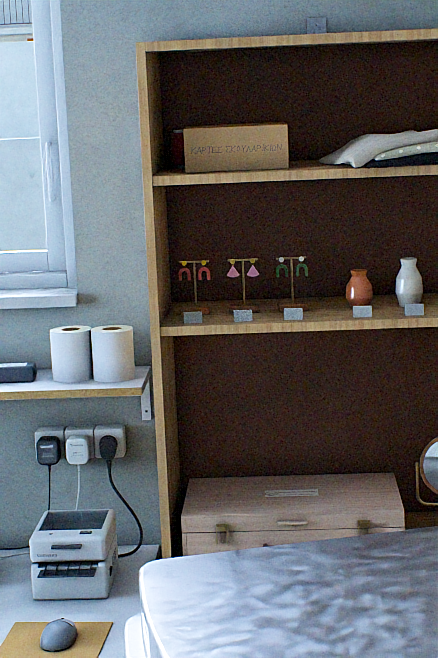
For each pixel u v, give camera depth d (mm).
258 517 2816
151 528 3155
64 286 3159
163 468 2797
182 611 2123
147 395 3096
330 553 2346
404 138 2668
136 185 3020
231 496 2937
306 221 3000
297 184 2986
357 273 2845
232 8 2944
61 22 2966
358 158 2660
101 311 3072
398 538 2405
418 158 2664
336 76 2943
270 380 3065
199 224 3011
